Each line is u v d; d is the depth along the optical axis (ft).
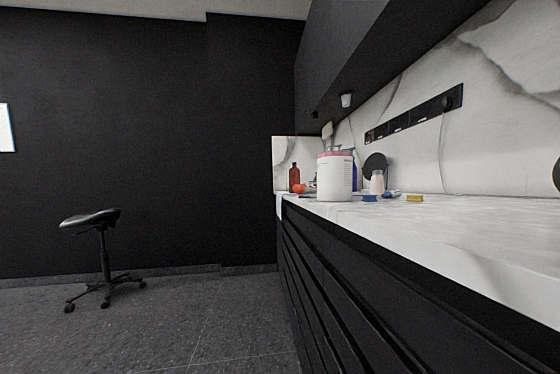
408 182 3.039
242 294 5.546
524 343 0.461
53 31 5.742
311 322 2.161
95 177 6.269
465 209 1.080
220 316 4.620
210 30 5.946
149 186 6.507
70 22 5.774
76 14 5.774
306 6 5.786
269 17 6.127
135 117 6.248
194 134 6.529
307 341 2.405
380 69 2.986
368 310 1.130
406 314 0.708
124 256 6.623
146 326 4.344
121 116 6.193
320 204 1.572
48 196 6.149
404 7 1.944
